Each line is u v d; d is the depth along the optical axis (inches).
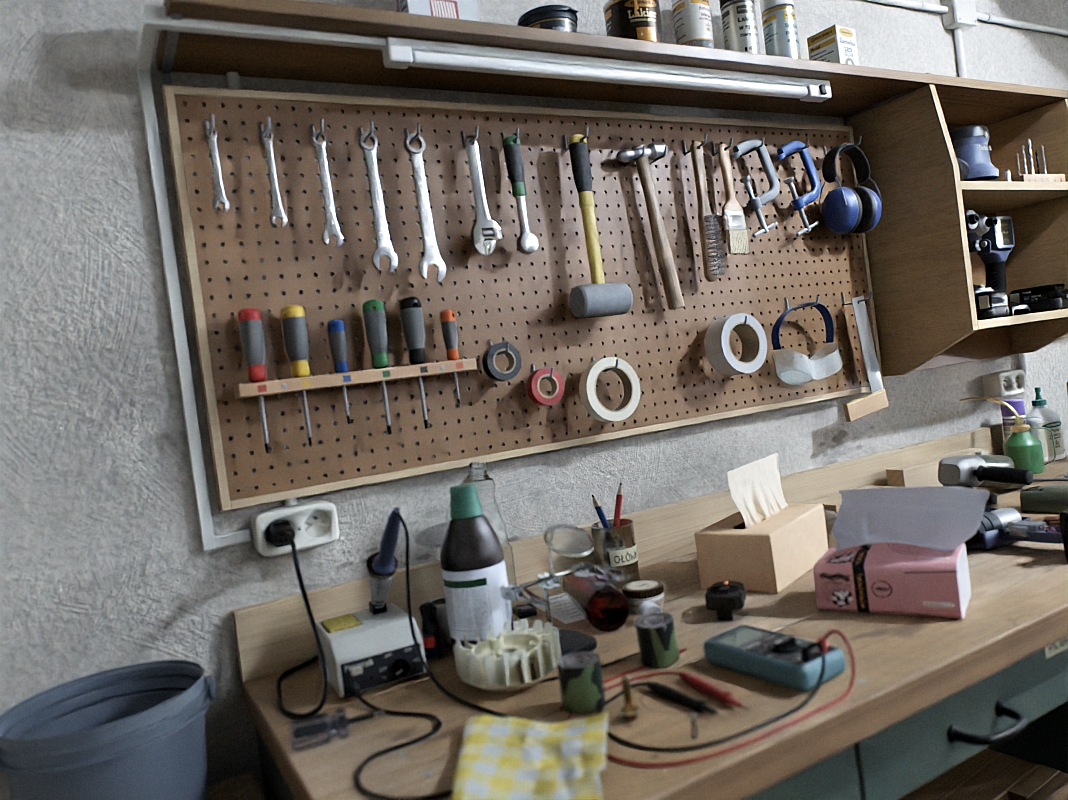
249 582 45.02
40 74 41.28
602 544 52.50
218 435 43.57
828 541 57.65
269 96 45.81
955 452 72.83
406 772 30.87
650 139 59.33
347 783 30.60
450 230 51.05
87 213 42.00
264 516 43.90
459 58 45.27
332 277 47.19
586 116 56.50
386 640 40.46
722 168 61.05
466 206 51.69
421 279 49.92
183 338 43.50
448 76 49.99
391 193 49.24
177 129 43.33
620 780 28.20
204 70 44.58
